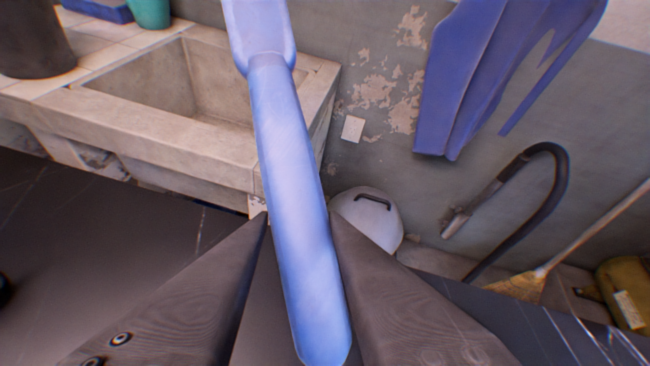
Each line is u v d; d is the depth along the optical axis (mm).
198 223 416
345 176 1259
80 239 369
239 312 81
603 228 1113
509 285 1122
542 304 1271
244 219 436
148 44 750
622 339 408
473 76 795
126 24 811
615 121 815
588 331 408
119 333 61
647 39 668
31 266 336
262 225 133
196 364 55
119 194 427
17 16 482
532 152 870
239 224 428
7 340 284
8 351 279
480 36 676
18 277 325
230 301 76
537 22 671
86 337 298
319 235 136
